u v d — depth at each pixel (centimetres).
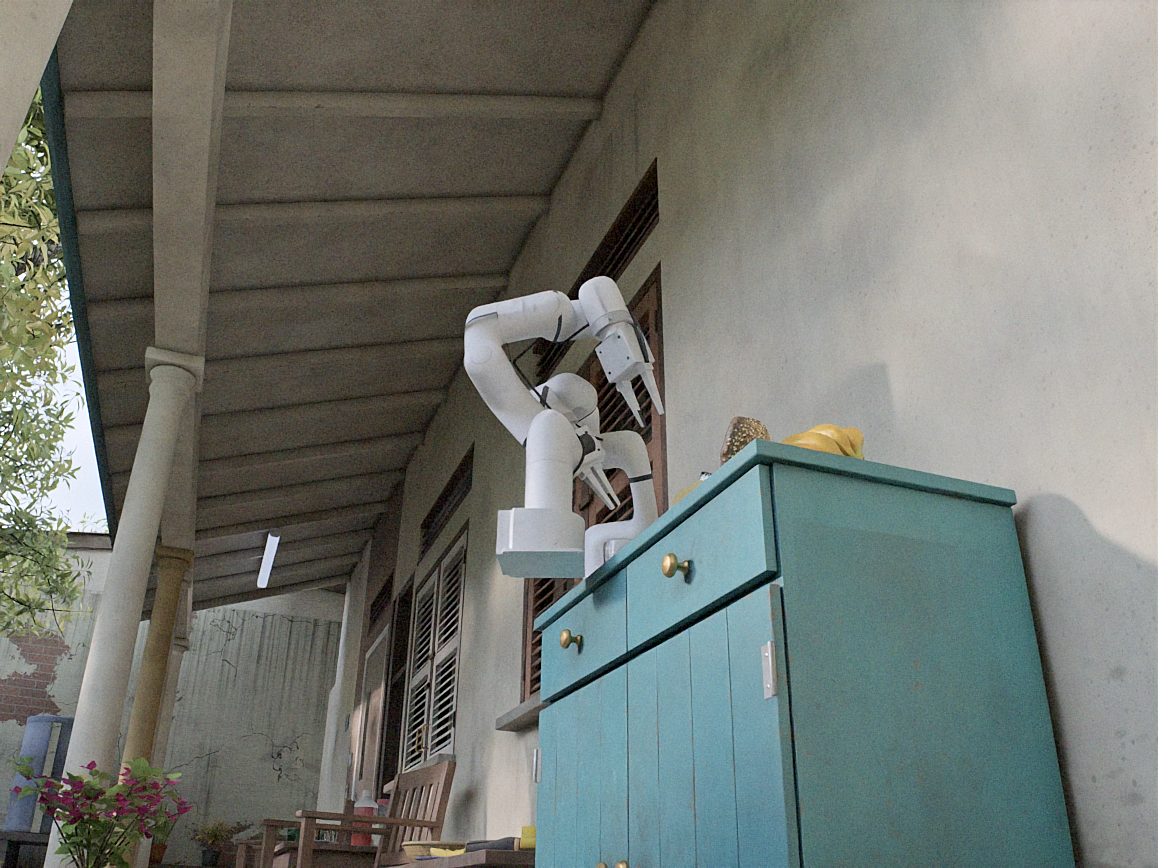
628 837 132.8
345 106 317.4
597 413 214.8
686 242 261.5
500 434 423.3
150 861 748.0
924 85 168.8
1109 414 119.1
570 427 168.0
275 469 598.7
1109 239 123.5
